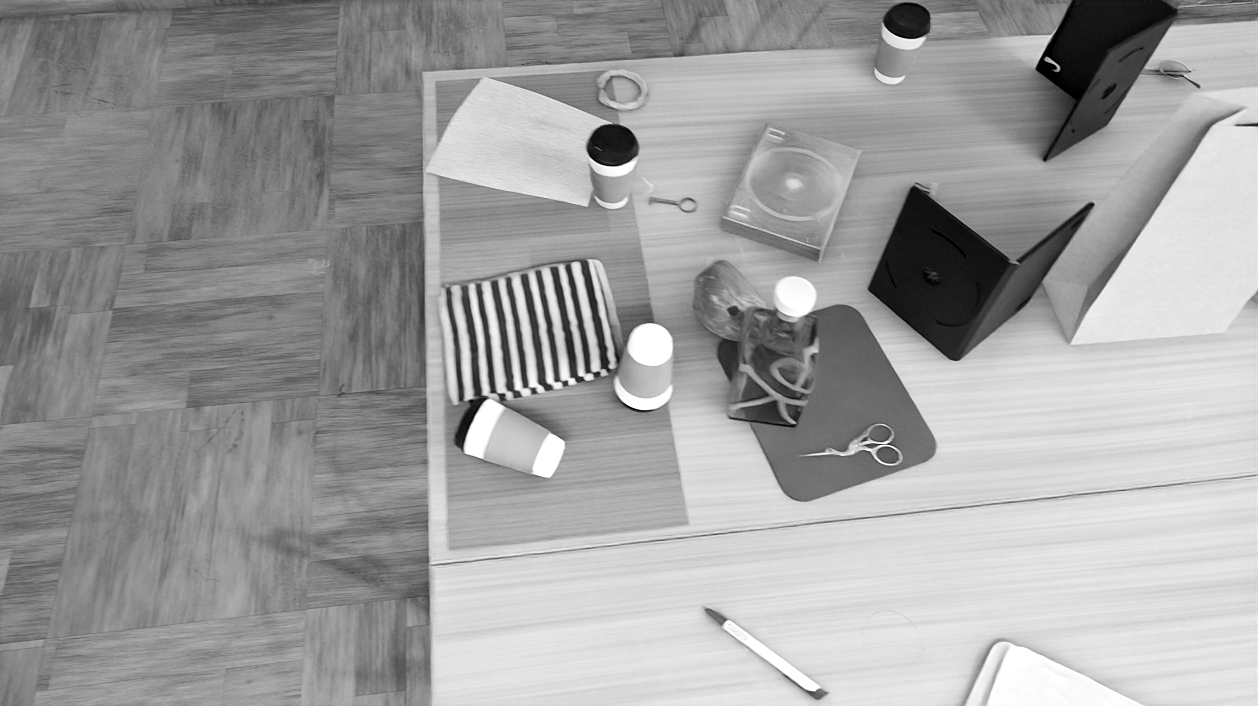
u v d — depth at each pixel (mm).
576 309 1121
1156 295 1083
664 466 1033
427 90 1344
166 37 2538
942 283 1058
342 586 1741
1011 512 1017
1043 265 1057
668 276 1176
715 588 962
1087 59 1329
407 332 2049
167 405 1935
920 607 958
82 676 1642
